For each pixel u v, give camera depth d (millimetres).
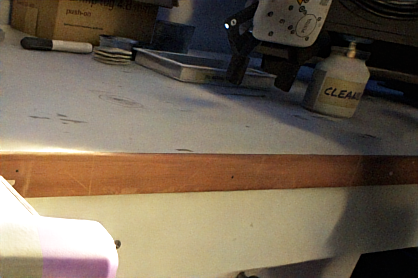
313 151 486
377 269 1467
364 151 526
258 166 442
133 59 894
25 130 387
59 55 806
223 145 448
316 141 531
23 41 794
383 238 621
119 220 417
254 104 686
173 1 1043
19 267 162
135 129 448
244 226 492
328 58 694
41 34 973
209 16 1340
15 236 166
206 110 587
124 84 657
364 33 915
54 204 381
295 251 551
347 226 573
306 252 561
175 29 927
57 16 922
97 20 962
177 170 403
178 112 549
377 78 1454
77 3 928
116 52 801
